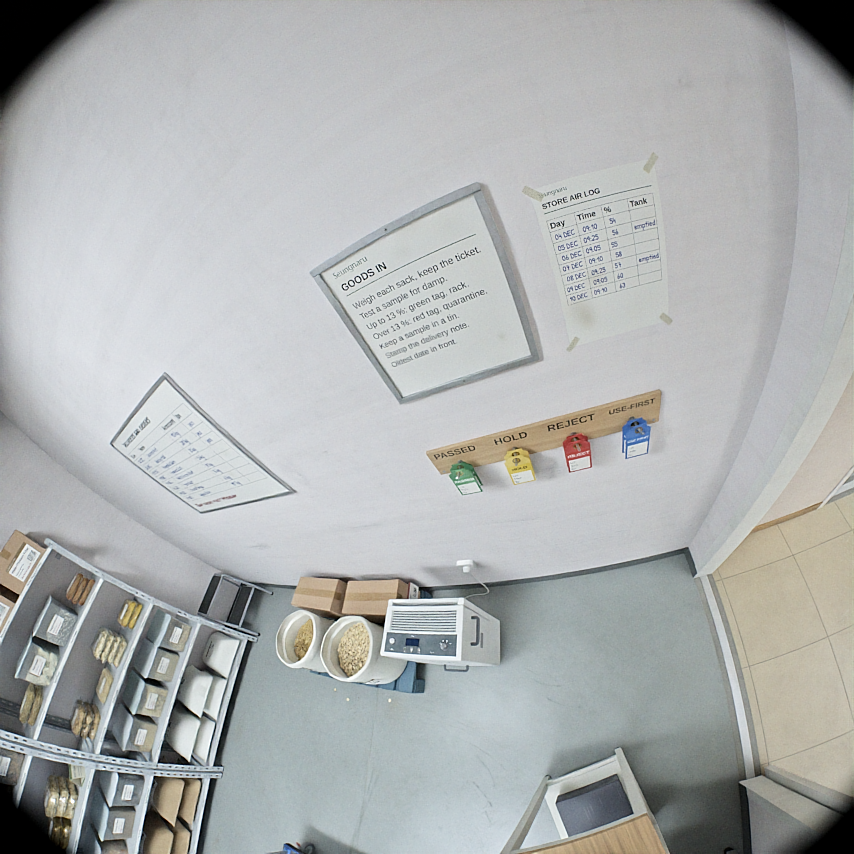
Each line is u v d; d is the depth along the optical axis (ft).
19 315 1.476
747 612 2.836
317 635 4.365
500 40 0.614
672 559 4.040
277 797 3.281
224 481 3.306
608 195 1.067
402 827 2.579
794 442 1.423
